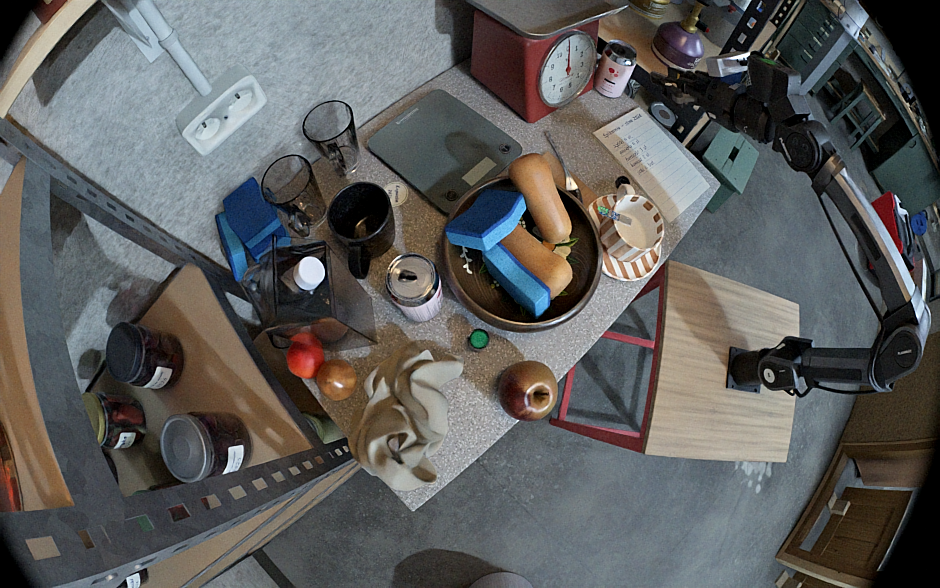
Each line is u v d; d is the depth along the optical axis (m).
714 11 0.408
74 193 0.261
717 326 0.596
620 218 0.492
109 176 0.315
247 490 0.252
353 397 0.526
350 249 0.497
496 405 0.517
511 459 1.294
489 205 0.500
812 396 1.253
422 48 0.575
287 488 0.310
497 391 0.522
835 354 0.324
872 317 1.313
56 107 0.187
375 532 1.238
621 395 1.330
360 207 0.559
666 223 0.574
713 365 0.579
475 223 0.479
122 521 0.118
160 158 0.369
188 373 0.470
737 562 1.091
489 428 0.510
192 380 0.467
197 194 0.469
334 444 0.507
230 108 0.380
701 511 1.185
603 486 1.250
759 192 1.525
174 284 0.504
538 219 0.512
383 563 1.205
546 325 0.480
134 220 0.358
